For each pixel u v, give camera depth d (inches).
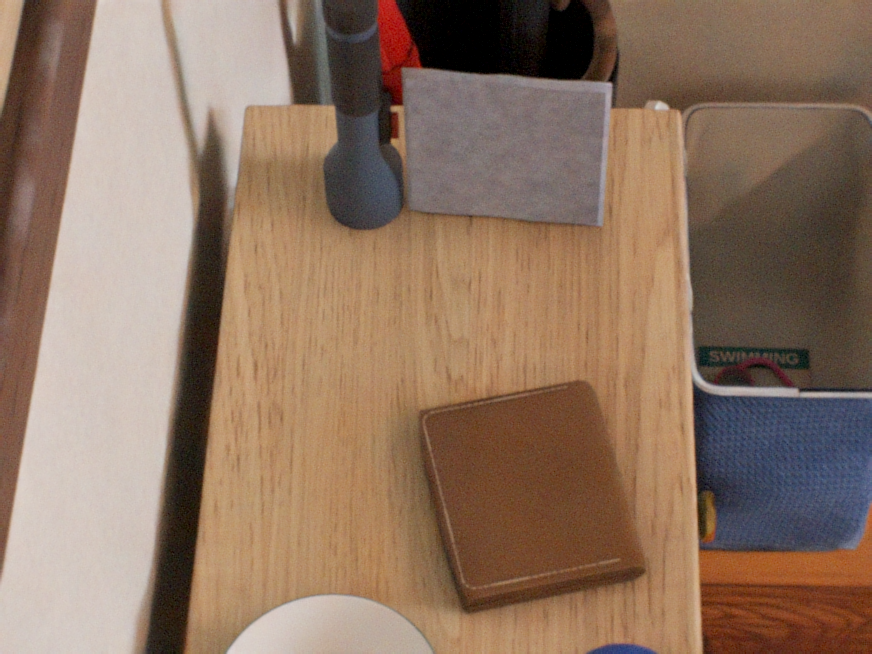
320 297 45.82
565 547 41.49
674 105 78.48
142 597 41.66
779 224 81.43
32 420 31.95
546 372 44.61
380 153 45.54
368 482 43.22
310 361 44.90
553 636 41.20
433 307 45.61
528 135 44.39
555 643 41.12
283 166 47.86
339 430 43.93
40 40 26.28
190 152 46.86
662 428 43.78
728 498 74.00
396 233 46.74
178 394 45.71
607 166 47.65
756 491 73.44
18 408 24.47
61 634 34.24
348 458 43.55
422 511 42.81
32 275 25.08
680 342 44.96
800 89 77.53
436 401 44.27
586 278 45.94
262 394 44.46
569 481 42.31
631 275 45.96
